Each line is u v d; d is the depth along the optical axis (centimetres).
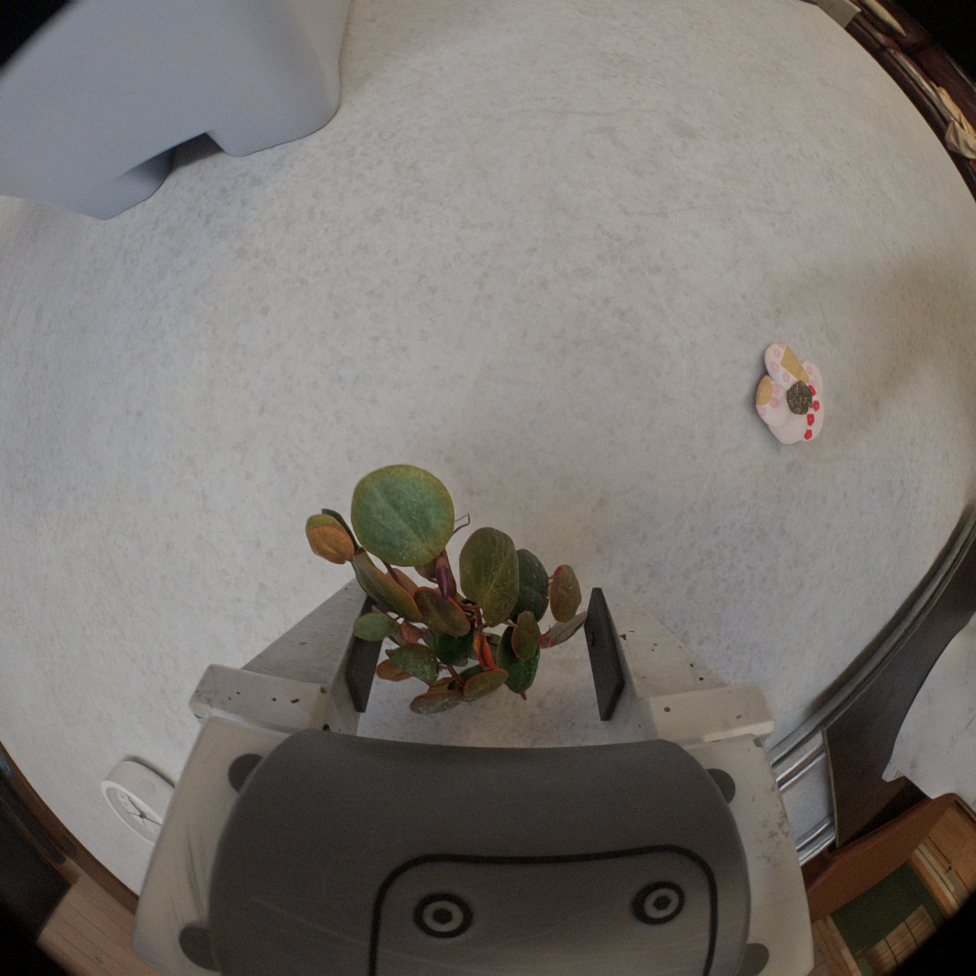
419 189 19.4
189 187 19.0
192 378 20.7
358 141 18.9
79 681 23.9
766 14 14.8
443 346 20.6
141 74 7.4
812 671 23.1
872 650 23.1
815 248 19.4
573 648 22.6
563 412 21.0
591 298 20.2
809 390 19.0
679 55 17.3
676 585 22.1
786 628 22.6
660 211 19.5
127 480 21.5
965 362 19.8
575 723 23.3
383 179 19.3
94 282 19.6
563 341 20.5
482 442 21.2
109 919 44.4
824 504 21.5
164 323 20.2
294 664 7.4
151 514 21.8
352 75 18.0
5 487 21.6
